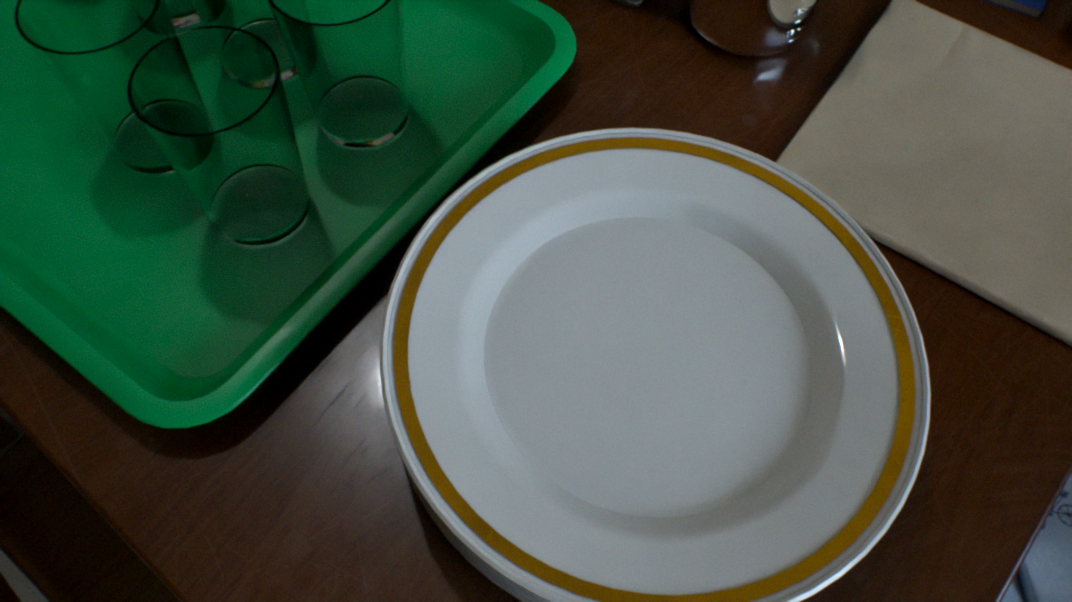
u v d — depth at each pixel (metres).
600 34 0.564
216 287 0.461
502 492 0.360
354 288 0.465
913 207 0.493
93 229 0.478
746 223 0.433
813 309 0.412
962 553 0.400
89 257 0.469
